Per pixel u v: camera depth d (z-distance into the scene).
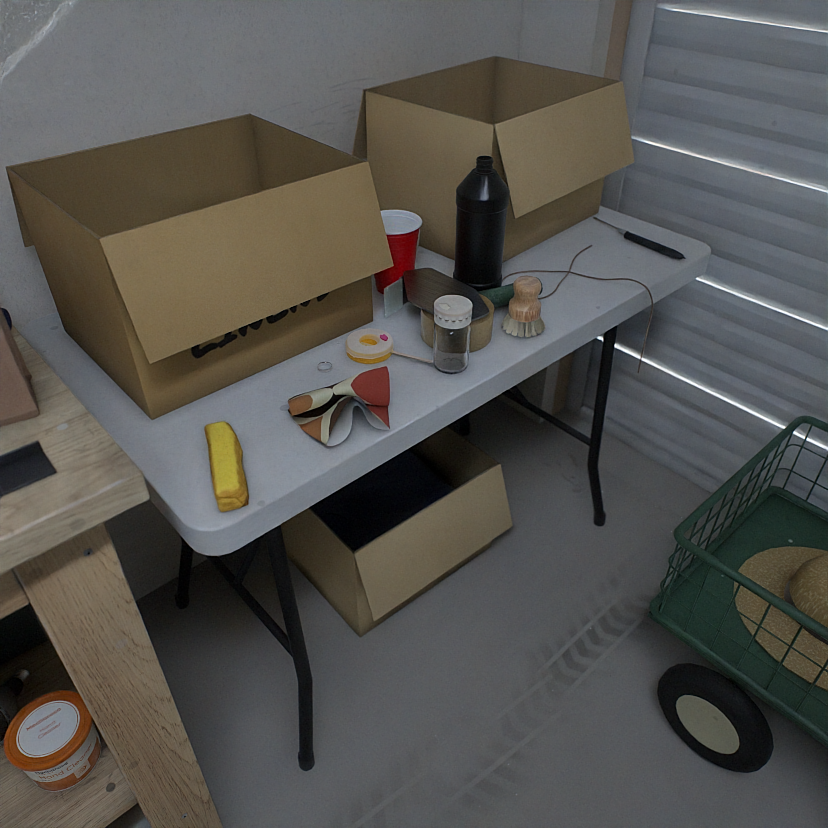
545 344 1.084
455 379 1.011
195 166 1.123
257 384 0.999
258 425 0.928
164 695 0.910
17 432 0.715
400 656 1.493
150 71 1.102
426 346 1.078
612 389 2.011
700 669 1.255
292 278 0.931
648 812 1.253
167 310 0.834
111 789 1.043
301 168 1.100
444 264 1.294
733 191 1.532
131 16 1.049
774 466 1.717
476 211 1.096
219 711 1.397
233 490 0.793
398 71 1.418
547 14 1.527
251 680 1.449
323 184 0.937
